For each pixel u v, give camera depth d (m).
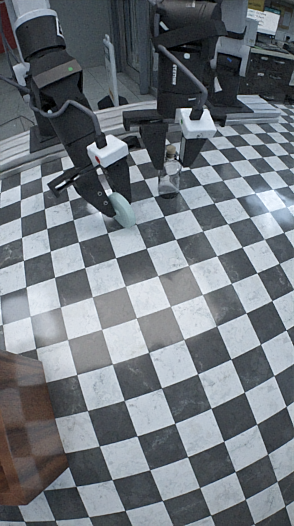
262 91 1.587
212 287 0.342
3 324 0.324
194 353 0.299
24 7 0.157
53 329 0.320
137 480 0.222
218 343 0.303
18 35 0.179
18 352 0.304
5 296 0.346
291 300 0.325
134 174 0.458
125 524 0.189
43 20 0.170
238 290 0.338
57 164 0.489
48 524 0.184
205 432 0.249
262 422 0.247
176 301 0.334
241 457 0.227
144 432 0.254
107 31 2.733
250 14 1.120
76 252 0.378
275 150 0.503
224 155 0.486
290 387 0.265
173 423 0.258
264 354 0.291
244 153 0.491
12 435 0.159
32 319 0.328
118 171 0.339
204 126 0.232
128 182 0.356
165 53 0.193
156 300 0.336
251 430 0.244
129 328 0.319
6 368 0.201
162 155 0.336
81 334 0.317
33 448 0.180
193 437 0.247
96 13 2.395
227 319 0.318
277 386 0.268
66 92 0.229
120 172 0.342
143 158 0.483
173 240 0.382
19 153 0.467
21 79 0.331
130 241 0.384
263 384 0.272
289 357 0.285
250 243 0.375
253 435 0.240
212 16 0.150
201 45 0.189
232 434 0.244
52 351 0.306
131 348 0.306
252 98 0.577
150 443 0.246
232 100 0.507
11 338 0.314
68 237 0.392
